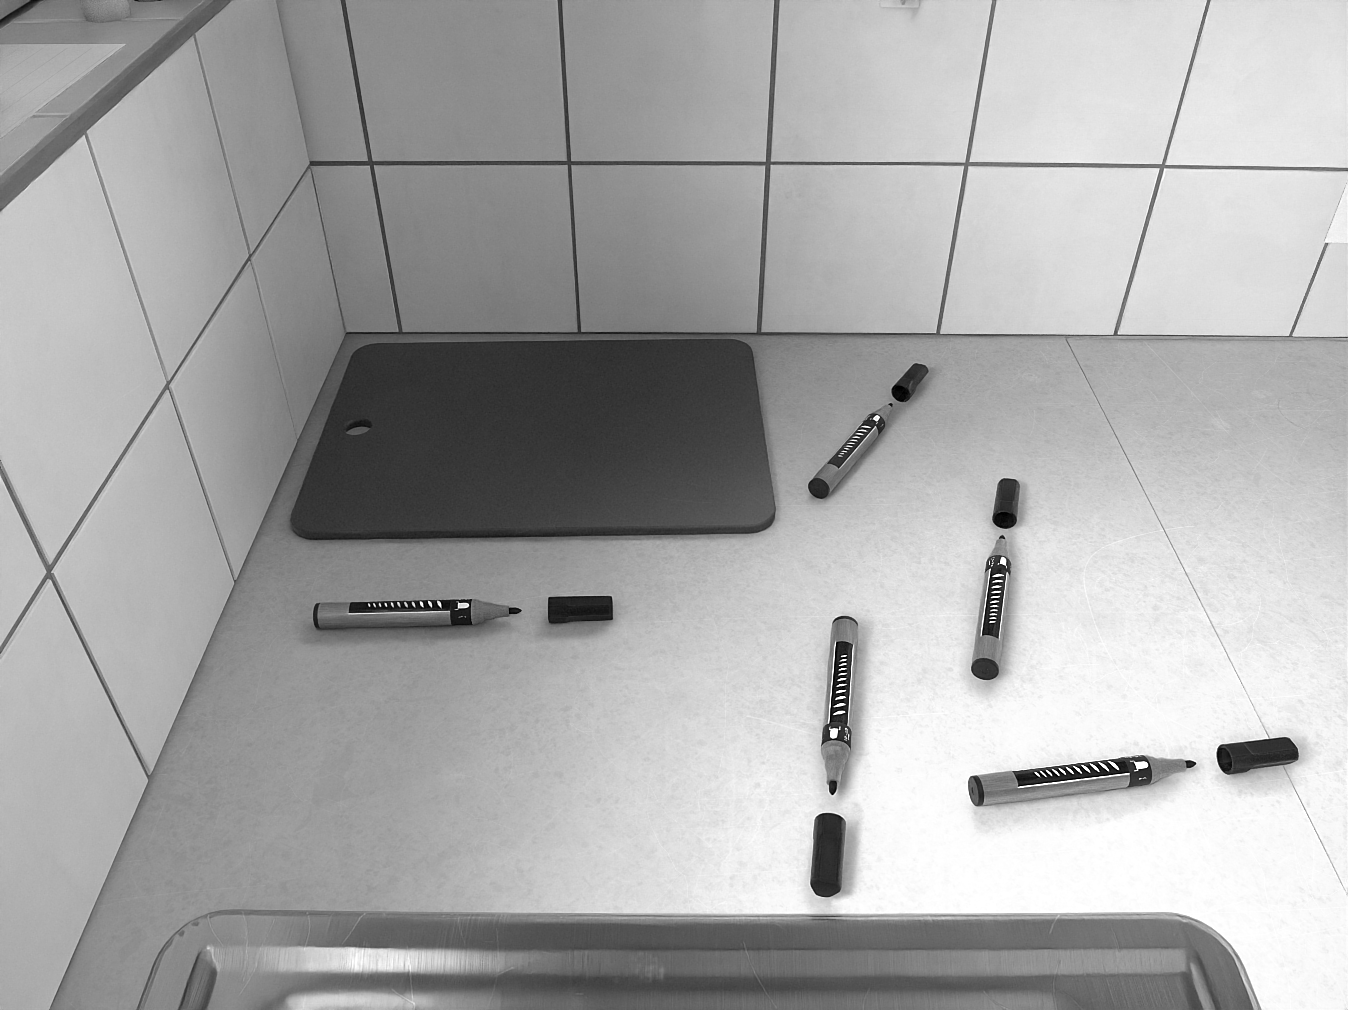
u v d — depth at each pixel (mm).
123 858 564
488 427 844
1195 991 510
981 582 724
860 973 519
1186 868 560
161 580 614
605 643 682
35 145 496
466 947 524
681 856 567
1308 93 825
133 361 580
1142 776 590
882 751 619
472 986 514
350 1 788
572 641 683
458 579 726
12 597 473
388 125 845
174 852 567
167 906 544
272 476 784
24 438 482
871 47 807
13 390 474
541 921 534
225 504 702
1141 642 682
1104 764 591
